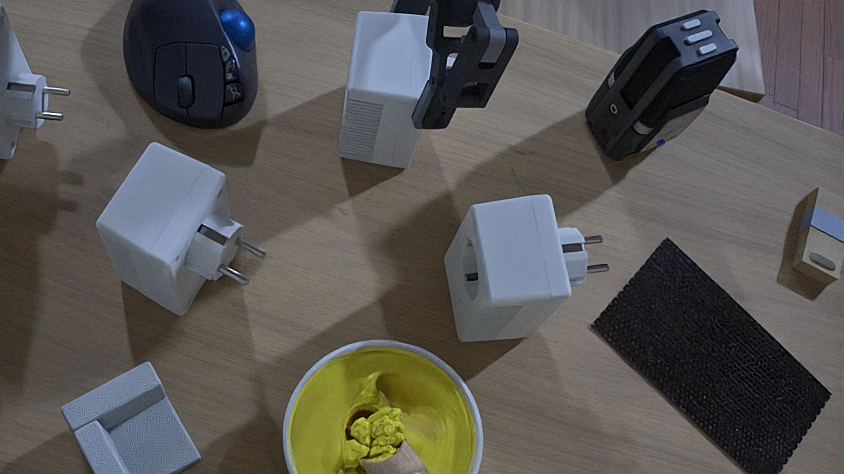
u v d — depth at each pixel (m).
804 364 0.652
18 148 0.599
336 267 0.612
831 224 0.681
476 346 0.611
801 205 0.702
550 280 0.531
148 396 0.515
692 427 0.618
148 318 0.576
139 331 0.572
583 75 0.705
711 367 0.635
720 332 0.646
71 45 0.634
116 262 0.543
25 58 0.624
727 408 0.626
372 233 0.626
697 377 0.632
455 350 0.607
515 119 0.679
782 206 0.698
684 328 0.642
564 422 0.603
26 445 0.532
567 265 0.552
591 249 0.652
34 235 0.580
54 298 0.568
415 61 0.567
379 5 0.694
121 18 0.649
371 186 0.638
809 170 0.716
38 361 0.552
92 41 0.638
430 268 0.625
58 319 0.564
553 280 0.531
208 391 0.567
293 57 0.664
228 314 0.587
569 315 0.631
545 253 0.536
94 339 0.564
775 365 0.645
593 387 0.615
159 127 0.624
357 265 0.616
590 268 0.567
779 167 0.711
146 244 0.494
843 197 0.714
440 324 0.612
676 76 0.569
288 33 0.670
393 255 0.623
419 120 0.561
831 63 1.842
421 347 0.604
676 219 0.675
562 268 0.535
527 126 0.679
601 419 0.608
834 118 1.789
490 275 0.528
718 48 0.574
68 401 0.547
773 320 0.660
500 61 0.492
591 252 0.652
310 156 0.638
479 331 0.583
